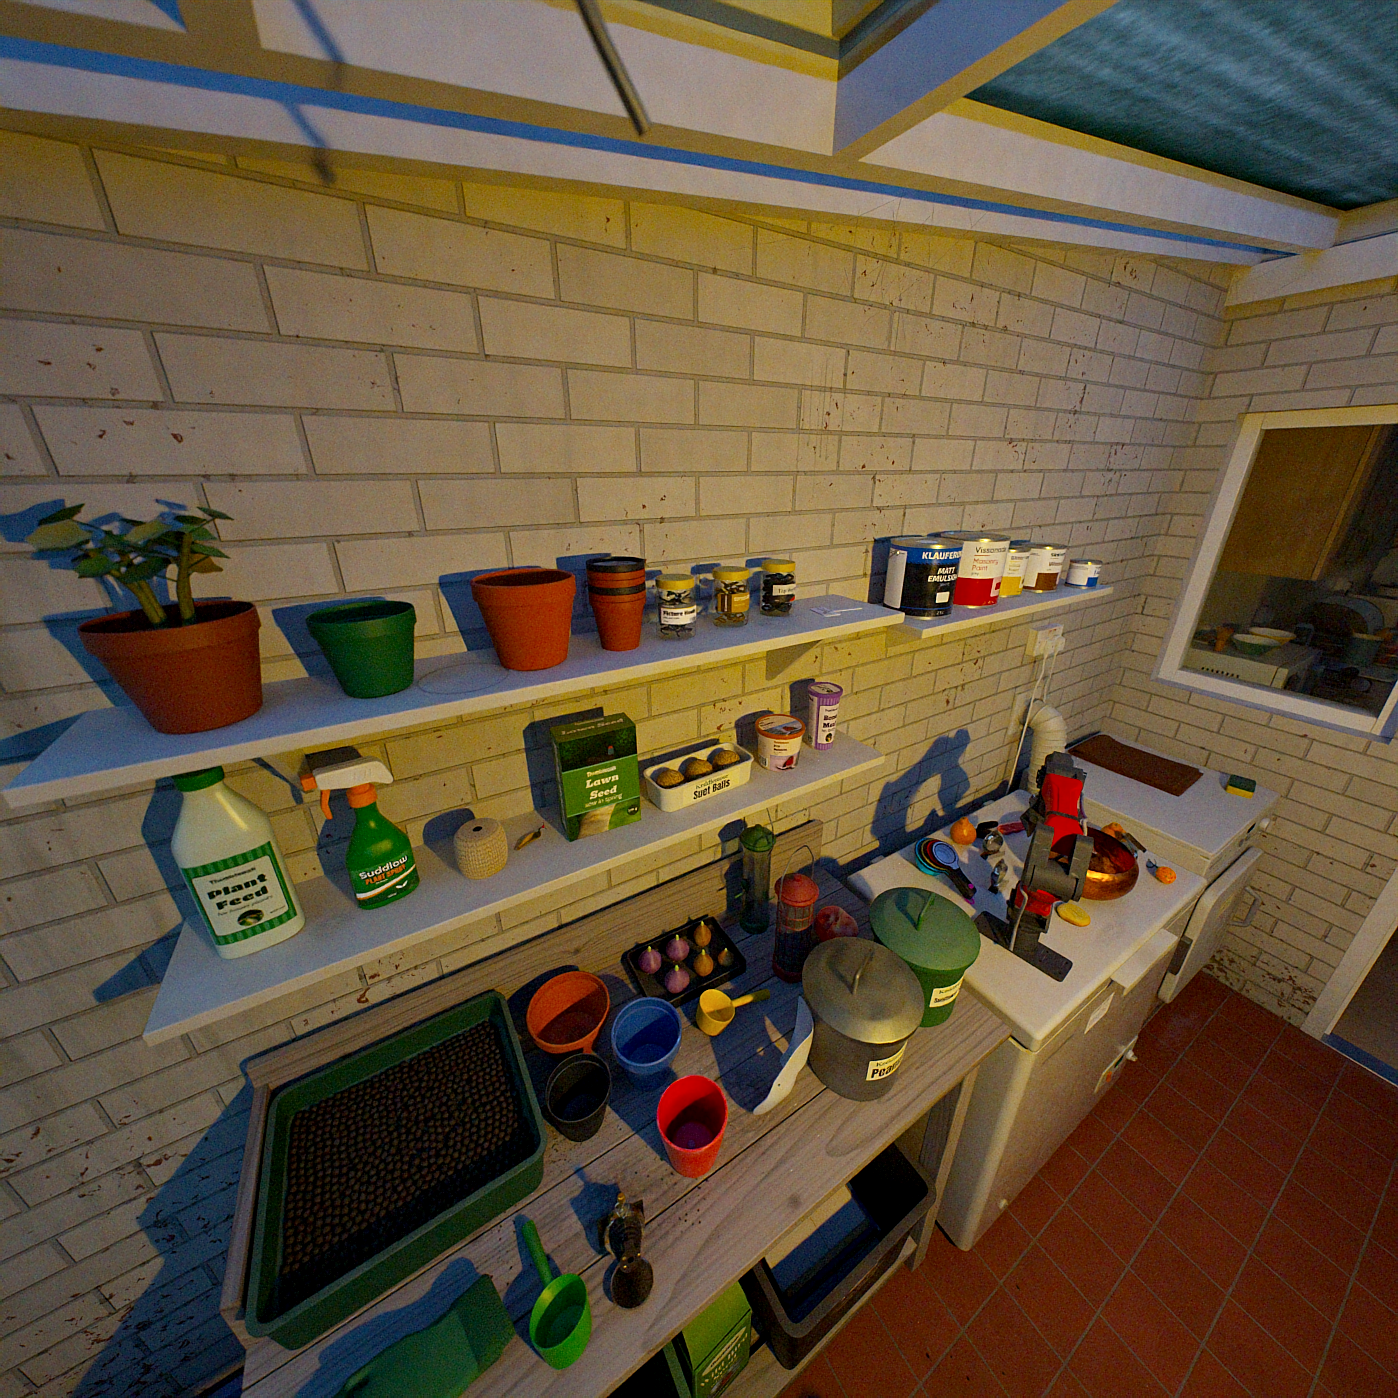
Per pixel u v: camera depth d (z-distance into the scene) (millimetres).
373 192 622
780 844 1343
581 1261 733
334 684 711
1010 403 1324
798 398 1006
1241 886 1808
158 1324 926
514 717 914
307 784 678
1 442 540
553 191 708
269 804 764
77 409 559
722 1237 755
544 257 728
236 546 658
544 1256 716
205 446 616
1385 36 718
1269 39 729
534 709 928
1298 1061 1832
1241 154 1051
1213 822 1682
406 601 773
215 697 575
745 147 646
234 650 577
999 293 1188
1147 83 772
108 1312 875
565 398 797
